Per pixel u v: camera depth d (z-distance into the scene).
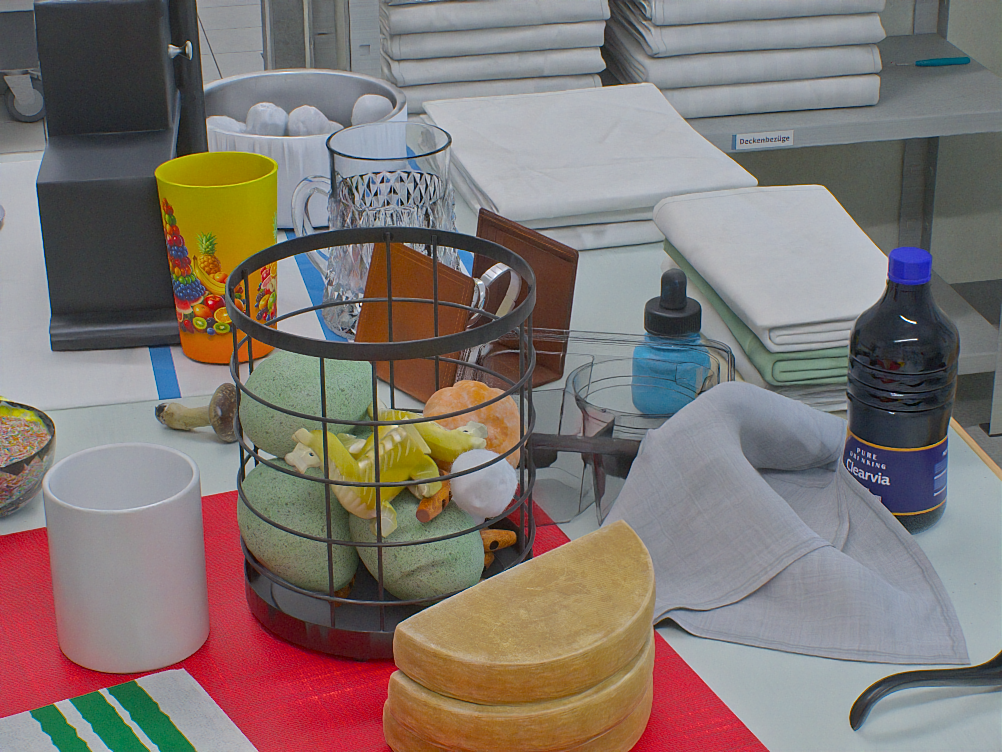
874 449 1.280
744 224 1.515
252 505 1.190
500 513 1.179
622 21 3.299
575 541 1.110
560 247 1.482
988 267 3.805
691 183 1.724
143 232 1.535
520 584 1.081
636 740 1.105
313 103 1.874
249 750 1.101
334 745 1.110
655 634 1.203
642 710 1.101
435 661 1.046
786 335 1.376
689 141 1.816
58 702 1.139
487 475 1.164
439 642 1.048
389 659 1.182
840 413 1.406
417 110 3.097
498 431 1.214
